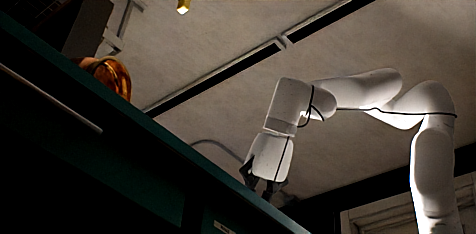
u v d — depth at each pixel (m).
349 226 3.638
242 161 3.722
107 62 0.883
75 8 1.941
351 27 2.718
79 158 0.732
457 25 2.656
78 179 0.755
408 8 2.597
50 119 0.718
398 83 1.355
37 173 0.751
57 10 2.063
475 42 2.733
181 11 1.733
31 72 0.717
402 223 3.546
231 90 3.166
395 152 3.524
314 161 3.677
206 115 3.370
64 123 0.735
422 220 1.214
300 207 4.066
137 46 2.940
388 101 1.463
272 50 2.840
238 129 3.459
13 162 0.733
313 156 3.631
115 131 0.808
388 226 3.592
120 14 2.768
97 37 1.910
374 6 2.603
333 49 2.846
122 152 0.802
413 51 2.814
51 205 0.823
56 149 0.707
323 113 1.211
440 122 1.335
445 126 1.330
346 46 2.822
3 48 0.685
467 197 3.291
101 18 1.967
